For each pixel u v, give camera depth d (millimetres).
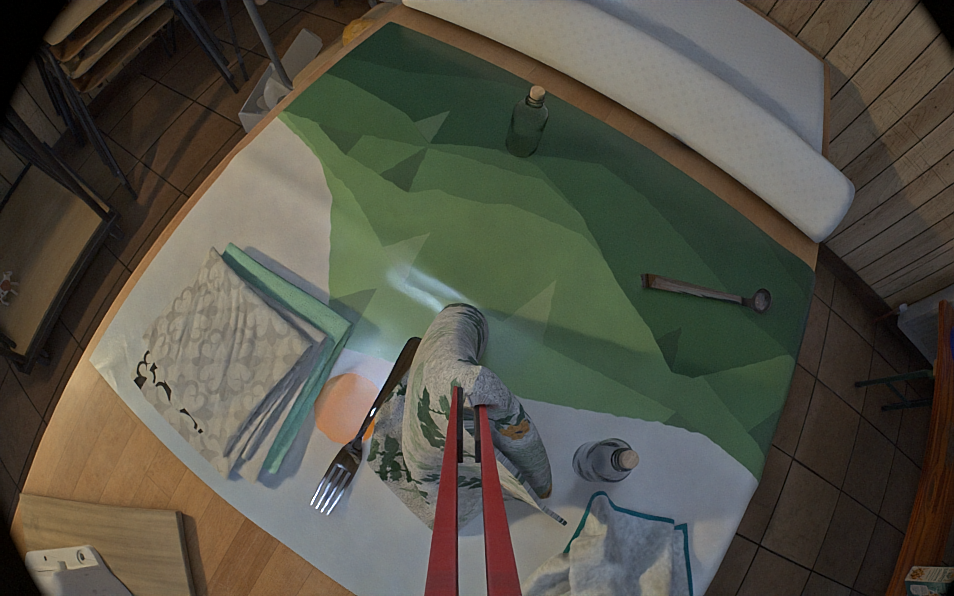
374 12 982
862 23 723
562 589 399
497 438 229
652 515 436
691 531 435
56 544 309
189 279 444
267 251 467
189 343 409
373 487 413
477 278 488
